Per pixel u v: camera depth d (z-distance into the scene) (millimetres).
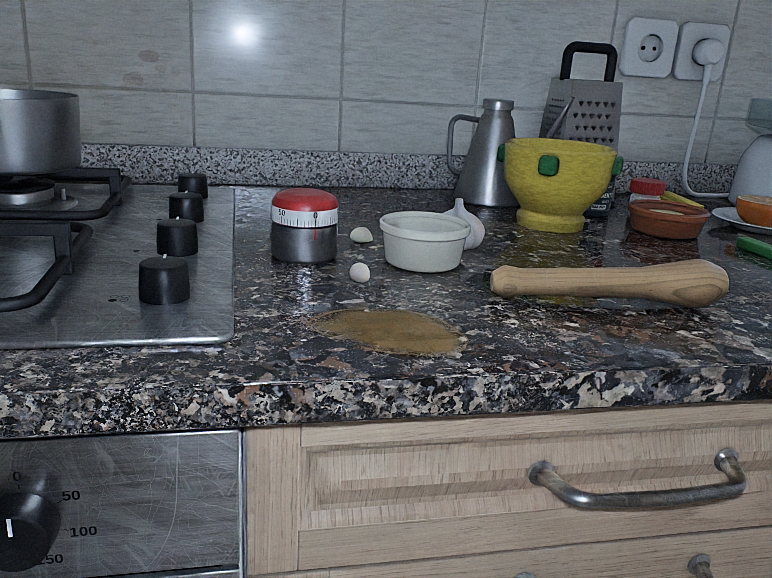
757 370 474
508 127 912
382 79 971
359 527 496
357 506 499
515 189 803
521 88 1016
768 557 596
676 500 488
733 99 1093
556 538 539
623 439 529
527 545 535
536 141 862
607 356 467
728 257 744
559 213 796
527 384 439
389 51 960
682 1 1023
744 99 1097
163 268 481
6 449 394
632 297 567
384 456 489
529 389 441
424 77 982
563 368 444
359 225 778
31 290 458
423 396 426
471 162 927
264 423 410
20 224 520
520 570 542
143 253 606
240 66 927
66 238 529
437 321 510
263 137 964
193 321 465
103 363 411
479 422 487
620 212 941
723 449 543
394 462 490
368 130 991
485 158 914
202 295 514
